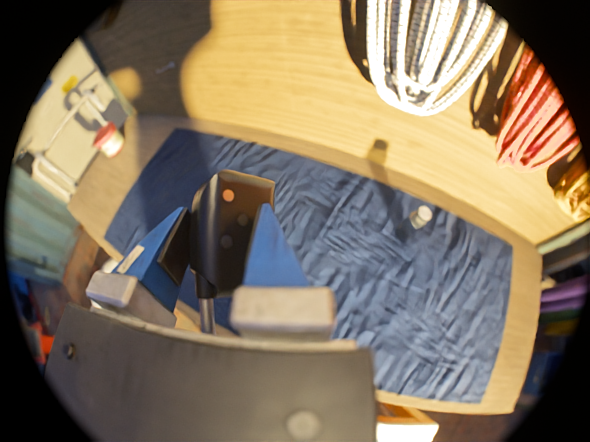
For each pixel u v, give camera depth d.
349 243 0.409
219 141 0.525
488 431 0.656
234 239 0.092
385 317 0.355
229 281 0.088
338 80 0.321
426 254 0.392
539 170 0.226
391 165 0.460
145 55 0.350
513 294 0.338
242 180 0.097
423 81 0.195
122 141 0.567
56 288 1.190
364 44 0.237
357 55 0.260
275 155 0.494
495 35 0.097
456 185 0.404
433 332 0.336
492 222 0.408
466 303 0.348
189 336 0.056
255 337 0.056
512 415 0.648
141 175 0.507
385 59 0.216
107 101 1.094
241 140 0.520
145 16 0.229
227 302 0.378
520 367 0.265
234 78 0.390
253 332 0.052
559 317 0.364
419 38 0.152
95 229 0.456
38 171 0.356
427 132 0.333
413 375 0.309
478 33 0.098
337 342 0.055
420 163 0.410
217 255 0.086
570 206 0.169
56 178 0.819
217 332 0.359
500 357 0.290
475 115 0.244
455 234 0.403
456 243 0.396
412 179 0.457
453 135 0.305
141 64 0.384
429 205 0.431
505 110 0.177
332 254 0.403
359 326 0.353
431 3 0.103
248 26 0.259
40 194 0.862
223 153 0.507
